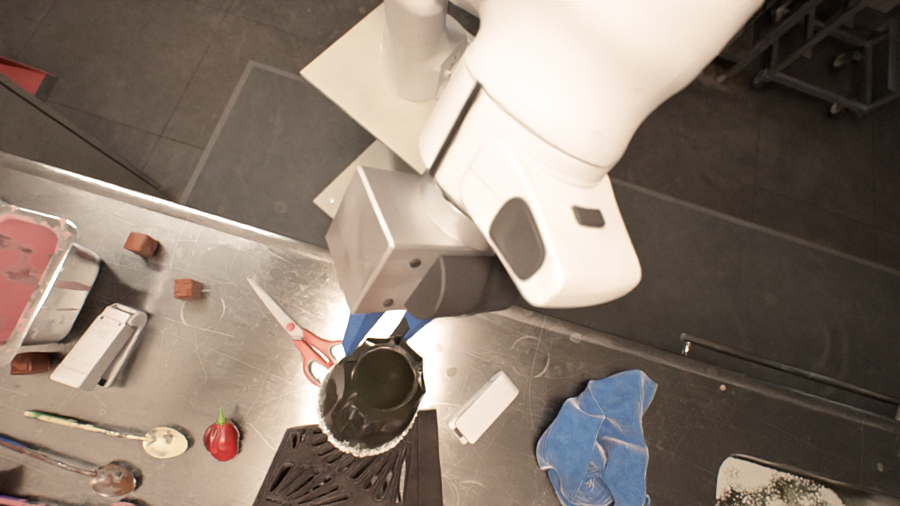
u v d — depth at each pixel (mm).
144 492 513
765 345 1649
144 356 549
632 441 587
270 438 546
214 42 1648
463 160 177
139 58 1590
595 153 167
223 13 1684
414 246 193
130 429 527
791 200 1836
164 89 1574
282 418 554
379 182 211
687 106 1884
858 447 652
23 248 513
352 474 467
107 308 524
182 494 518
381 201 201
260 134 1580
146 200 594
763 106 1944
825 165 1909
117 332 515
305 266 606
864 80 1884
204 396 548
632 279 181
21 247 510
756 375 1614
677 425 622
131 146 1505
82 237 575
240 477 531
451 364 600
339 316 595
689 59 144
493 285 227
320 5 1754
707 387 643
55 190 585
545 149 162
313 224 1524
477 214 177
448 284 206
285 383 564
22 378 525
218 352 563
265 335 576
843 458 645
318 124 1622
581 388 616
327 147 1604
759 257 1743
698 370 645
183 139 1537
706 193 1786
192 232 596
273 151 1571
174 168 1507
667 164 1795
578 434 556
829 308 1729
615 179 1740
